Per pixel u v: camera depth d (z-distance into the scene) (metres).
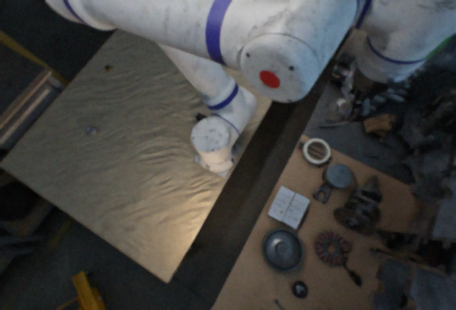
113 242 1.004
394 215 0.766
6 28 2.461
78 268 1.685
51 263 1.704
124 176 1.095
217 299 0.715
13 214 1.637
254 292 0.716
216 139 0.811
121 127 1.177
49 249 1.735
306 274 0.724
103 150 1.142
